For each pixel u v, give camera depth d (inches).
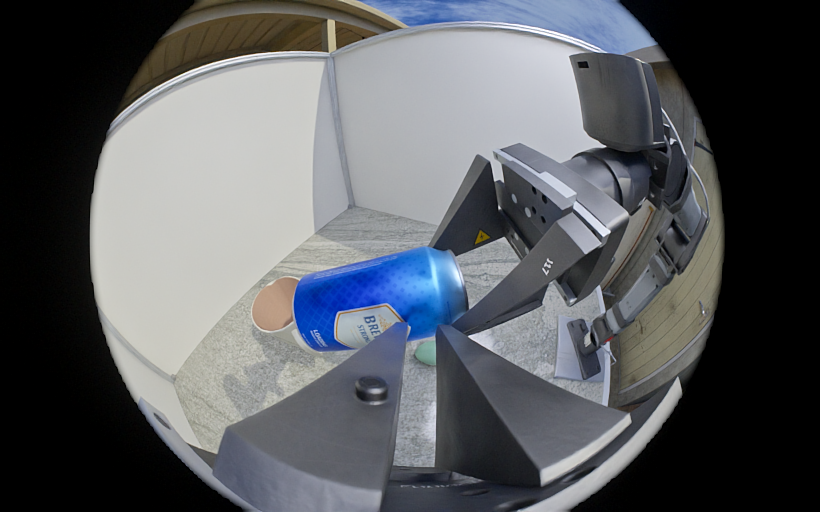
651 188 2.48
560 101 13.17
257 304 12.35
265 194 21.69
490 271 23.73
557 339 14.69
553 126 15.41
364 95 23.79
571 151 15.75
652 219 28.25
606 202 2.05
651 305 22.10
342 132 29.73
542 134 16.72
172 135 7.09
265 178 20.96
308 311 4.25
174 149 8.04
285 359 14.88
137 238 5.30
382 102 23.50
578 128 13.70
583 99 2.62
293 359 15.03
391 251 27.76
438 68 17.47
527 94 14.83
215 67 7.40
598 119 2.45
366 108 25.09
